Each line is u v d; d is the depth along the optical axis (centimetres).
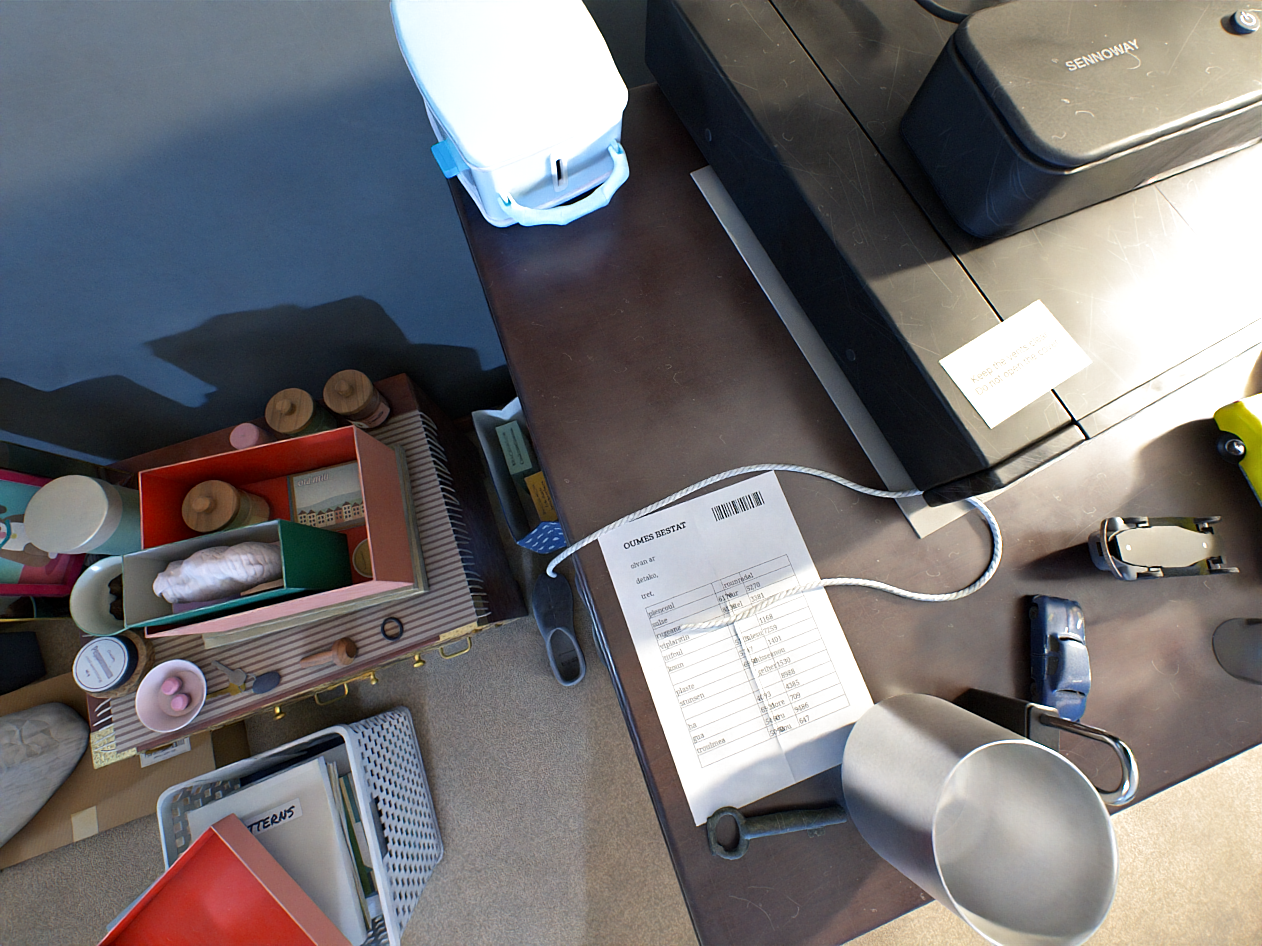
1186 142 27.3
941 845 28.2
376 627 82.1
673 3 34.1
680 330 37.1
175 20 42.5
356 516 80.7
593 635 123.5
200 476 74.6
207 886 80.2
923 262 30.1
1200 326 29.8
